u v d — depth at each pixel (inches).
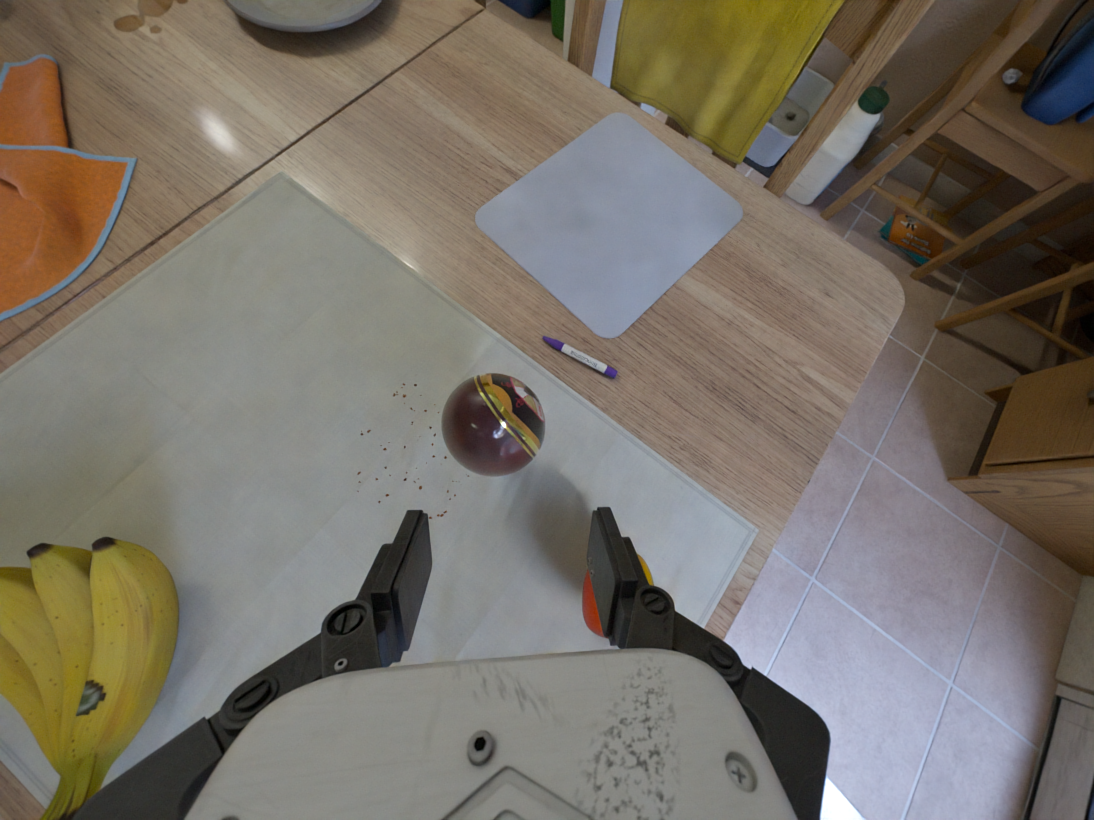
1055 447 36.86
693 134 20.30
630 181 17.27
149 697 10.10
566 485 13.32
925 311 53.29
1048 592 43.89
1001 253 52.08
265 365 13.56
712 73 17.56
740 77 17.18
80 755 8.98
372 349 14.06
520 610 12.13
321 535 12.22
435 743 2.40
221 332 13.75
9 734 10.25
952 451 47.73
